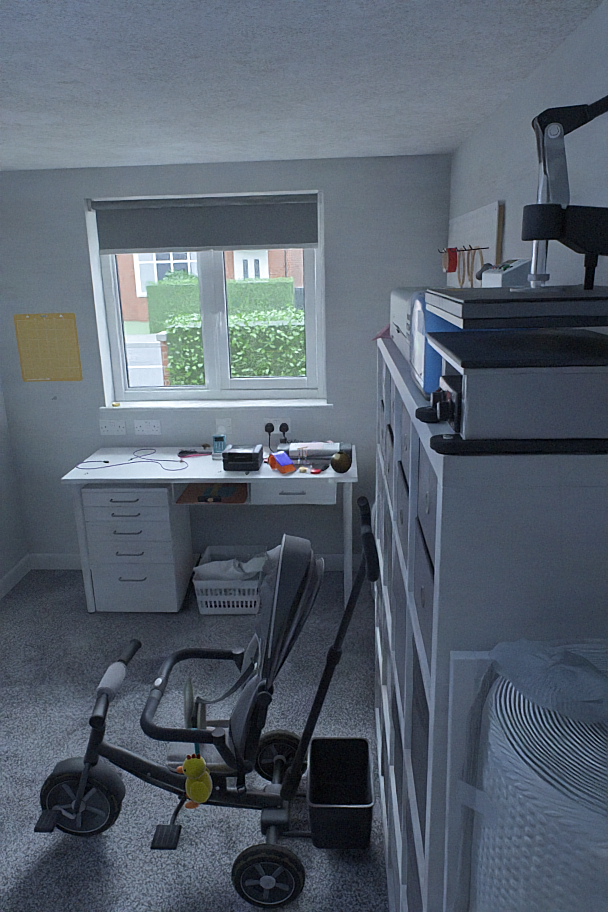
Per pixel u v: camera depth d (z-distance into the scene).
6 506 3.629
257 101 2.035
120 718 2.571
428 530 1.005
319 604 3.389
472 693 0.809
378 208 3.212
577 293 0.719
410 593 1.221
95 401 3.580
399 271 3.288
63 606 3.441
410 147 2.931
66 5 1.259
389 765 1.762
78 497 3.175
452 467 0.767
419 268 3.278
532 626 0.818
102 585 3.291
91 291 3.414
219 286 3.525
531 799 0.533
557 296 0.674
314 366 3.613
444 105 2.156
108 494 3.150
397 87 1.917
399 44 1.538
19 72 1.672
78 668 2.901
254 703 1.727
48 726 2.538
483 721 0.622
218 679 2.798
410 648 1.259
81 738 2.467
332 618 3.252
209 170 3.212
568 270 1.527
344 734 2.449
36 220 3.331
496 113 2.218
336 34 1.459
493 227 2.180
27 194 3.298
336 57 1.622
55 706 2.652
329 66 1.695
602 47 1.319
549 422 0.753
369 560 1.553
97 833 2.018
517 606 0.812
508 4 1.315
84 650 3.040
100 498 3.159
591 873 0.499
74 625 3.253
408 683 1.281
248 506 3.696
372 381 3.453
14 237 3.362
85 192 3.278
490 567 0.800
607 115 1.297
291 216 3.305
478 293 0.778
